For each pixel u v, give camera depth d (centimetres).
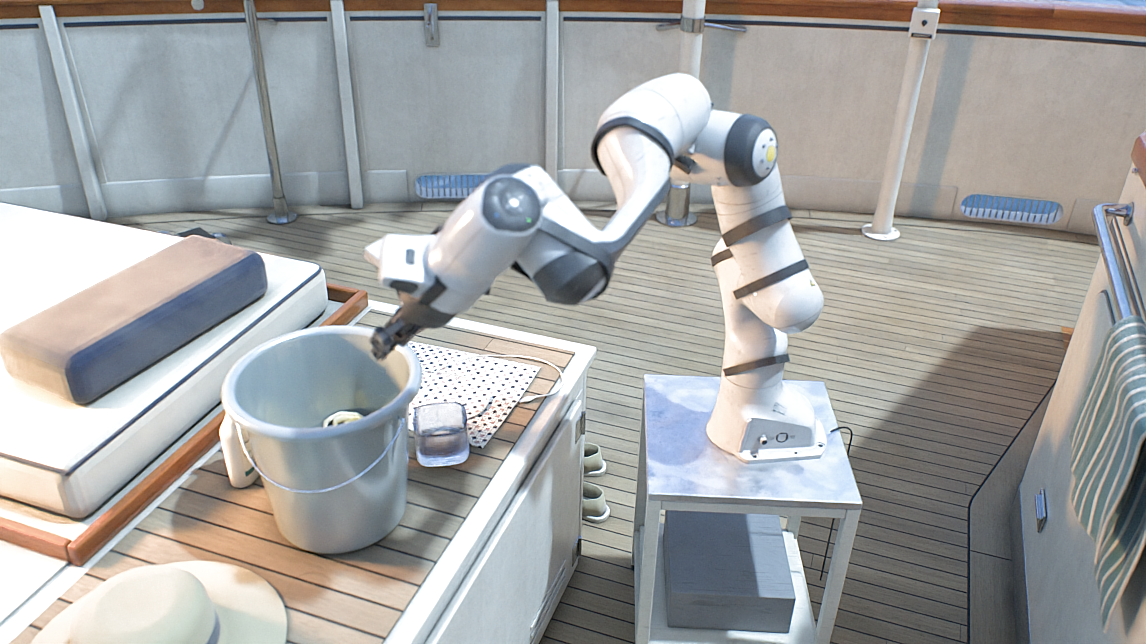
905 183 393.5
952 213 397.0
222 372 175.3
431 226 384.7
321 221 387.1
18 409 156.2
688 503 167.1
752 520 204.2
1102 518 135.4
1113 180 375.2
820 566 227.1
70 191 379.4
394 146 391.4
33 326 159.4
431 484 160.0
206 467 162.8
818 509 166.3
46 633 131.2
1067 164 377.2
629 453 262.5
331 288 210.9
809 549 231.9
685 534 200.2
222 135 380.0
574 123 390.4
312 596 138.5
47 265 199.1
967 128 378.1
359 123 384.6
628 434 269.8
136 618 121.7
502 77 379.5
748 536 200.0
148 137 375.2
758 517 205.0
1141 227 176.2
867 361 304.2
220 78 368.4
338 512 139.5
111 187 381.9
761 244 152.5
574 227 110.1
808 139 389.6
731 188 147.3
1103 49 353.4
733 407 172.9
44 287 191.1
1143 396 130.3
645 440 184.7
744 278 156.7
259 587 139.0
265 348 146.0
